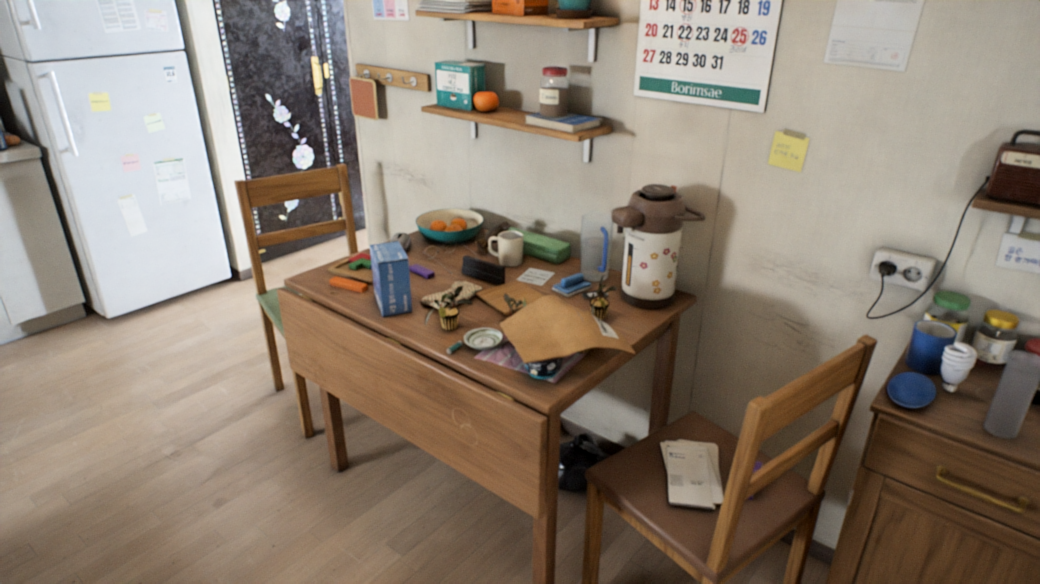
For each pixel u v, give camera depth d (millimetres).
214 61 3238
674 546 1481
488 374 1545
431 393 1654
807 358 1806
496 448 1558
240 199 2408
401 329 1731
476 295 1892
